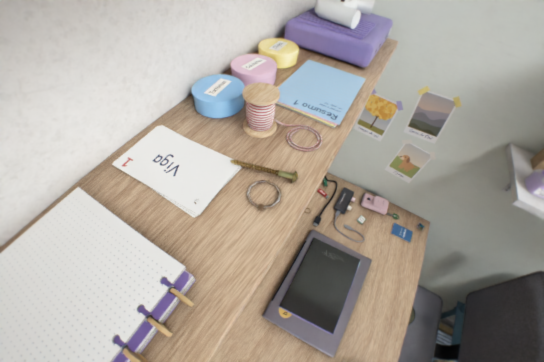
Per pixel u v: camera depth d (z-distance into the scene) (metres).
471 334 0.741
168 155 0.276
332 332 0.645
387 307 0.718
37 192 0.214
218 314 0.185
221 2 0.314
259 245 0.222
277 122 0.323
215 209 0.241
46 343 0.147
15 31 0.149
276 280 0.755
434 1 0.486
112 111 0.253
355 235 0.862
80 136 0.232
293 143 0.299
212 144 0.292
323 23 0.428
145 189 0.249
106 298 0.169
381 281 0.767
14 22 0.146
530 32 0.430
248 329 0.666
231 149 0.289
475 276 0.983
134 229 0.222
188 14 0.278
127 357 0.145
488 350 0.649
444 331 1.262
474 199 0.758
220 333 0.177
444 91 0.603
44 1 0.155
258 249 0.219
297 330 0.653
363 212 0.921
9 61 0.154
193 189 0.251
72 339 0.150
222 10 0.323
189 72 0.329
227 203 0.246
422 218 0.919
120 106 0.259
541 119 0.516
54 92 0.192
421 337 0.907
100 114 0.241
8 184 0.188
